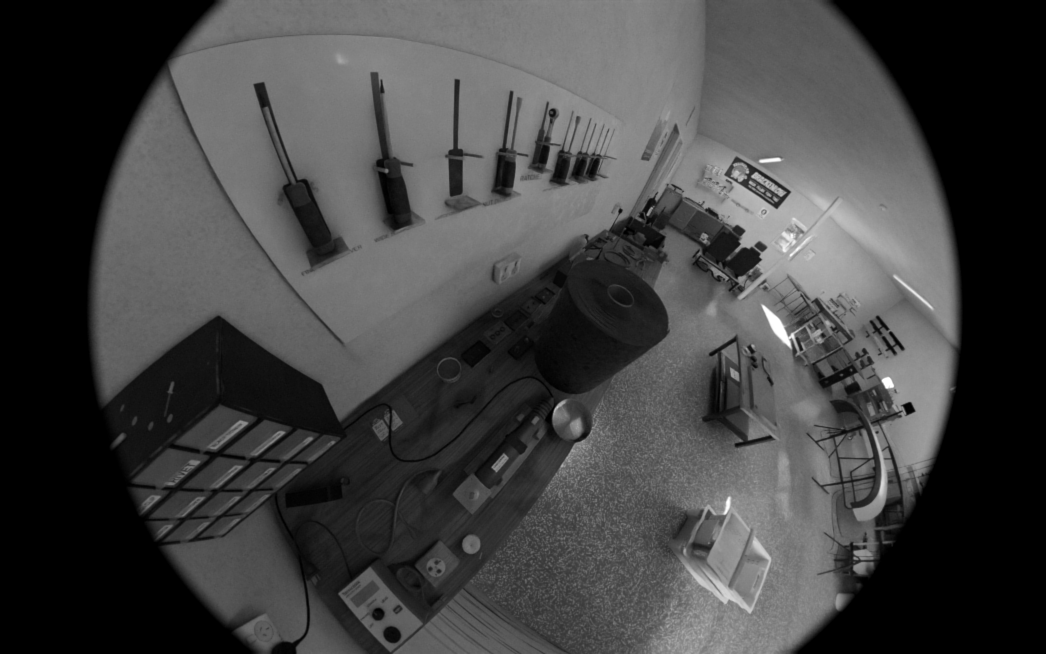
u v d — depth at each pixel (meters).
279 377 0.237
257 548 0.166
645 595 0.677
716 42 0.677
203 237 0.109
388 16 0.116
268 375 0.211
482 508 0.446
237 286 0.168
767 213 3.578
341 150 0.189
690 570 0.739
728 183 3.828
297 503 0.284
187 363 0.103
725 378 1.793
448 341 0.768
